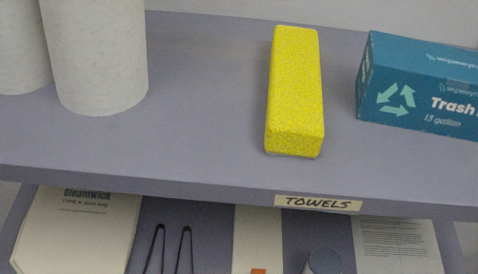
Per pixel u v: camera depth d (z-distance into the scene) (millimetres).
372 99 597
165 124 586
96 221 808
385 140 603
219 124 594
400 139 607
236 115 609
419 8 768
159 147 557
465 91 564
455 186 557
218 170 540
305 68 613
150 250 795
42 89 614
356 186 542
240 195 539
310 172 551
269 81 618
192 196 543
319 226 877
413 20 785
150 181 528
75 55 520
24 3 526
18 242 764
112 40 518
